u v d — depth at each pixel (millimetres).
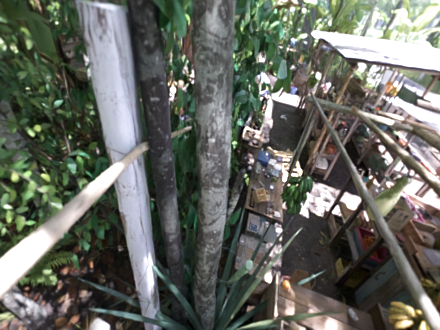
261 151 3293
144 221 1046
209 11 669
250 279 1730
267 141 5362
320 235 3382
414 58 3539
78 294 2066
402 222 2243
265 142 5306
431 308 495
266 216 2441
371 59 3104
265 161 3106
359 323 1603
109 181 623
